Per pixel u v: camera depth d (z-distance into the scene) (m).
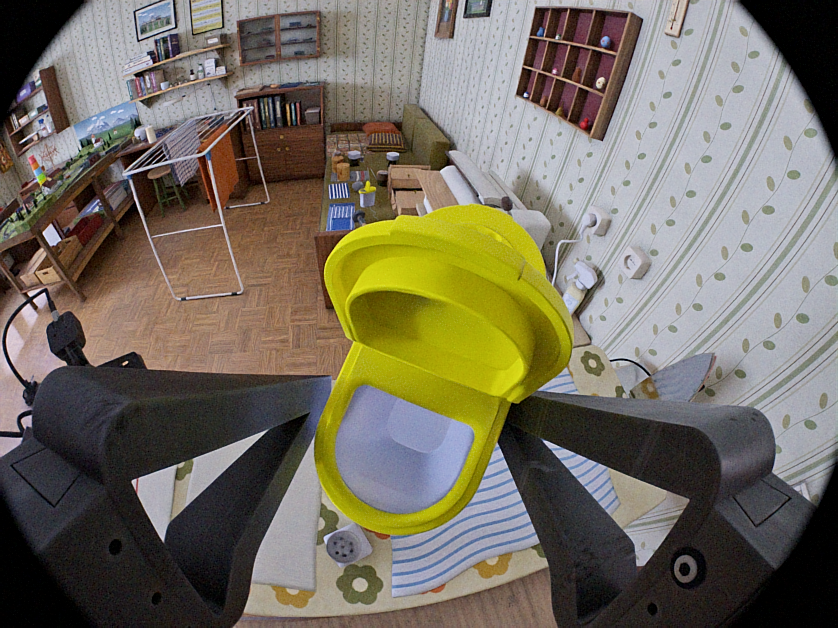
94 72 1.282
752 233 0.323
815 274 0.200
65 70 1.059
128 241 2.005
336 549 0.262
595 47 0.533
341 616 0.294
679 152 0.451
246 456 0.060
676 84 0.390
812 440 0.181
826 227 0.165
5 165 1.111
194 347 1.448
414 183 1.660
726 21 0.194
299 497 0.370
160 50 1.402
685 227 0.484
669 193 0.508
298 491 0.376
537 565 0.324
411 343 0.065
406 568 0.320
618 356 0.732
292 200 2.487
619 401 0.050
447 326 0.055
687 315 0.504
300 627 0.271
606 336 0.780
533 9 0.751
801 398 0.222
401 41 2.070
